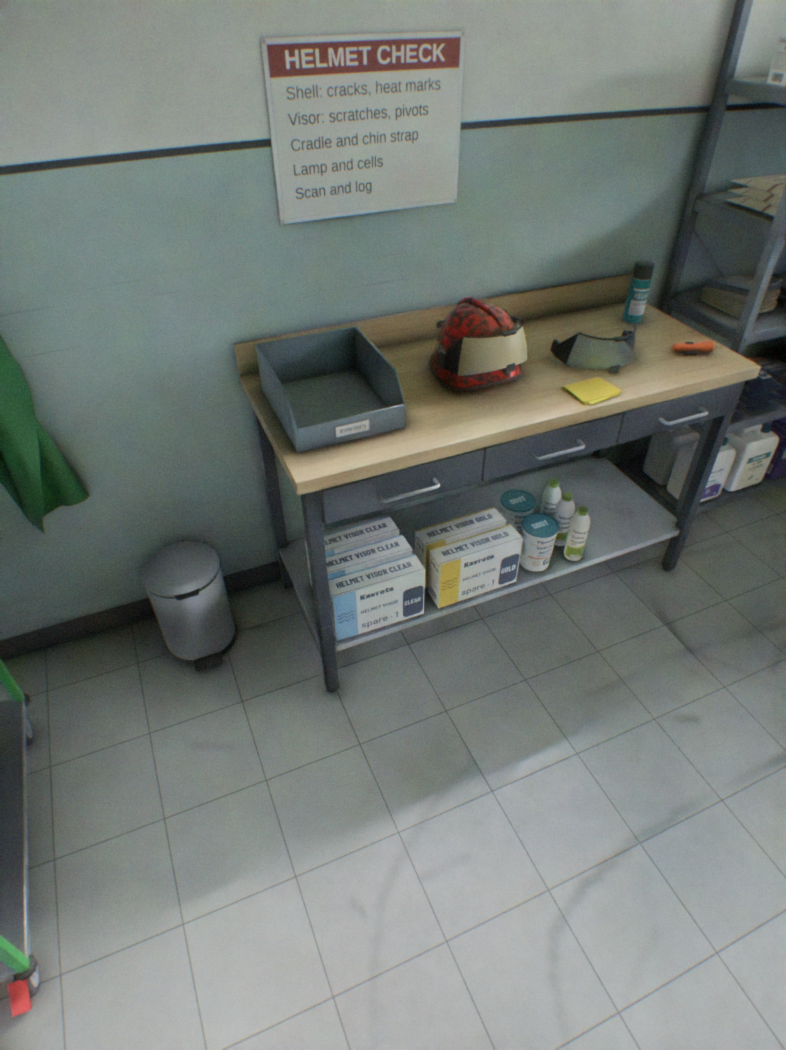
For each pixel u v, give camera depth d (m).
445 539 2.115
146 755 1.991
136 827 1.821
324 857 1.760
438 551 2.071
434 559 2.062
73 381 1.791
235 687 2.182
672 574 2.577
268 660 2.267
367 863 1.747
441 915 1.648
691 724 2.064
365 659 2.269
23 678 2.208
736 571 2.587
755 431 2.690
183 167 1.587
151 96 1.474
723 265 2.509
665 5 1.811
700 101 2.041
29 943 1.475
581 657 2.270
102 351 1.775
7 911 1.510
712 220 2.352
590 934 1.610
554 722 2.075
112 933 1.614
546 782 1.921
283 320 1.932
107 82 1.425
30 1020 1.470
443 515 2.517
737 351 2.207
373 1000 1.507
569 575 2.576
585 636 2.341
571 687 2.176
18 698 1.948
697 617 2.405
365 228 1.863
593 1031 1.456
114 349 1.785
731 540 2.728
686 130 2.083
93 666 2.247
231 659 2.270
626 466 2.933
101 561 2.183
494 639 2.333
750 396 2.490
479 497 2.601
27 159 1.451
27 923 1.499
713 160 2.195
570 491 2.629
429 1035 1.454
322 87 1.595
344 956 1.578
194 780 1.929
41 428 1.752
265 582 2.546
